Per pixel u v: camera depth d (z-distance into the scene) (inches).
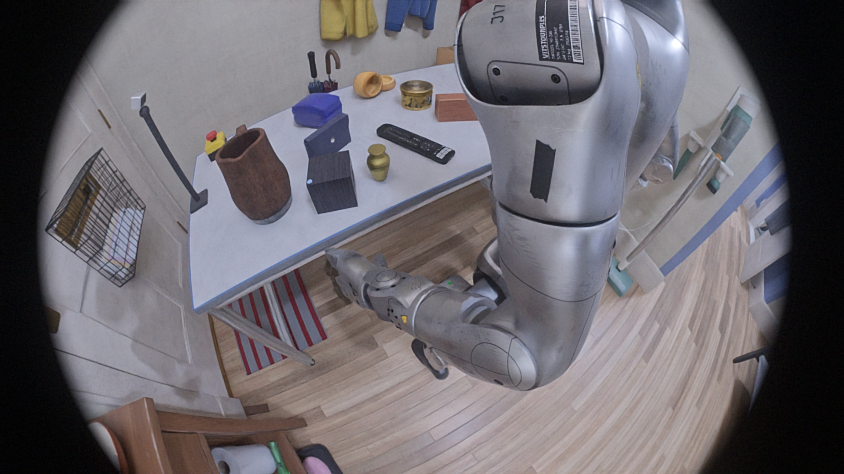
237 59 32.44
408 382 37.77
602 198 3.32
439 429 33.23
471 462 29.61
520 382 5.96
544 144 3.34
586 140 2.94
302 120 26.37
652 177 11.96
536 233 4.09
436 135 25.94
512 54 3.13
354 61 46.59
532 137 3.44
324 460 29.14
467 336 7.20
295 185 22.24
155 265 28.95
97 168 15.90
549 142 3.29
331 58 43.44
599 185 3.23
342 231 19.38
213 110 36.46
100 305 13.59
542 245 4.09
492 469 28.54
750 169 14.95
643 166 5.28
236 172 14.82
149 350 19.24
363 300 13.41
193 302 15.63
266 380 36.45
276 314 35.40
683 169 27.61
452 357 7.97
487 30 3.22
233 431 15.87
